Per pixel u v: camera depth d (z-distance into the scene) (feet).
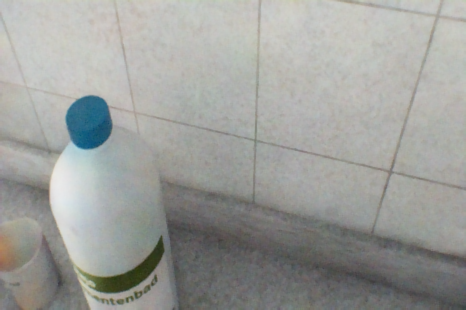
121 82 1.599
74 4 1.450
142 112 1.660
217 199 1.807
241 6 1.283
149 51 1.478
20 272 1.579
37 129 1.906
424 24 1.163
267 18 1.282
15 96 1.816
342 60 1.294
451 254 1.659
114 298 1.364
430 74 1.242
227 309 1.743
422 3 1.132
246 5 1.276
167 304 1.566
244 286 1.800
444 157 1.395
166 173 1.835
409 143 1.401
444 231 1.585
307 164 1.580
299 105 1.435
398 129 1.382
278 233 1.789
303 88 1.391
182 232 1.953
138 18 1.410
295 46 1.310
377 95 1.330
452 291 1.698
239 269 1.845
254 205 1.787
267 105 1.472
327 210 1.693
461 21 1.132
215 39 1.375
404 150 1.423
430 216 1.561
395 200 1.563
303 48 1.307
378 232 1.685
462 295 1.696
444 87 1.253
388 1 1.154
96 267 1.264
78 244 1.211
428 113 1.318
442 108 1.295
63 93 1.722
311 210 1.718
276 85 1.413
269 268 1.846
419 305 1.745
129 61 1.529
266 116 1.501
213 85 1.486
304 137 1.509
